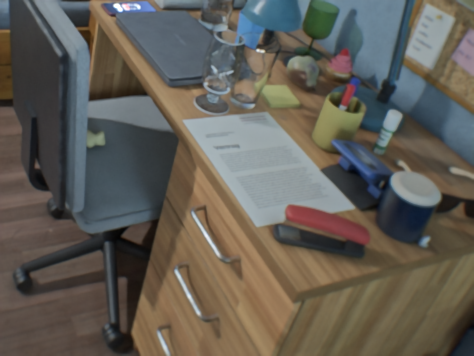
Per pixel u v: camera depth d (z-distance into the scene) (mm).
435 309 1086
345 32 1521
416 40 1307
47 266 1625
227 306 1036
